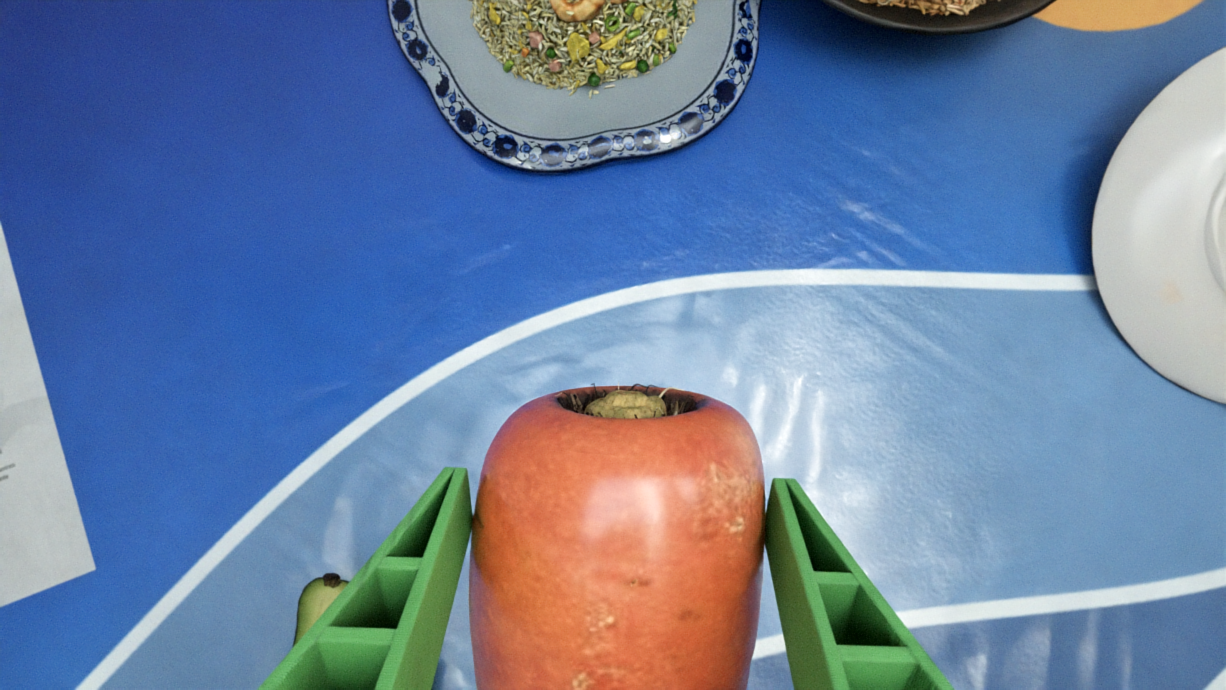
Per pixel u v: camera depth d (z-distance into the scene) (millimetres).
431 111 464
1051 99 460
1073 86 461
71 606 423
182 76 470
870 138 457
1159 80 461
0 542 429
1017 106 459
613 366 439
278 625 420
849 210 451
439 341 443
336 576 374
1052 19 467
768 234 449
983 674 411
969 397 434
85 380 442
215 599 423
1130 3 468
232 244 453
